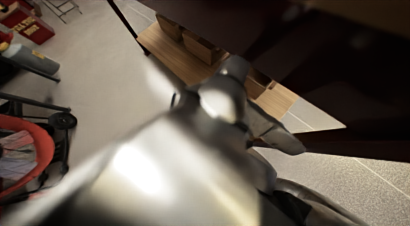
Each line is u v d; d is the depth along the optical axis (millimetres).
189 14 249
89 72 1351
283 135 99
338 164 655
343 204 588
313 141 227
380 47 91
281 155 723
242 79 105
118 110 1067
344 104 143
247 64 124
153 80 1127
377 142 135
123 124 1002
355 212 569
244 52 211
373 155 149
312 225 91
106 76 1270
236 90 71
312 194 217
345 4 61
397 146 121
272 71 194
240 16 166
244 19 165
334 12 66
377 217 548
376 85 108
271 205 112
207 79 88
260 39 169
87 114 1115
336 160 663
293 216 111
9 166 718
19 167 754
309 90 167
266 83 677
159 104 1014
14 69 1655
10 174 718
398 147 121
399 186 573
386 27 56
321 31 112
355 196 591
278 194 145
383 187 584
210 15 207
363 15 59
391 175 595
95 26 1754
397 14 52
